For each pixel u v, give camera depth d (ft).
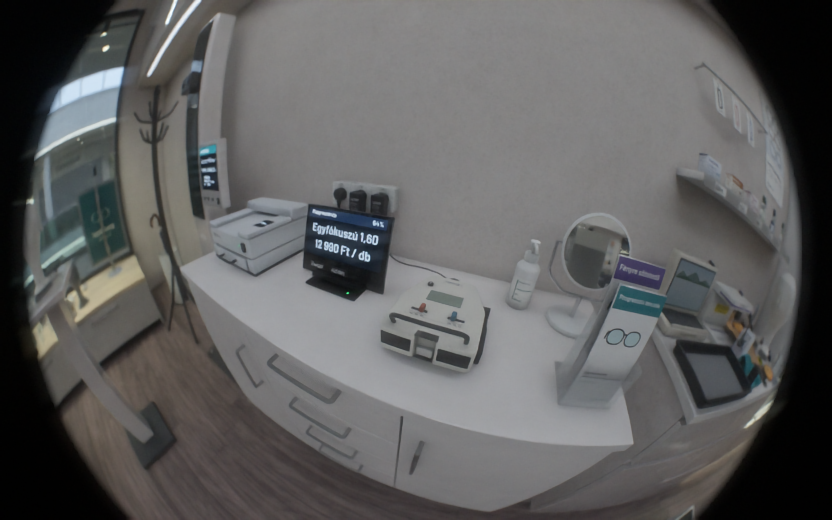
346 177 2.368
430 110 1.833
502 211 1.947
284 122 2.389
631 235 1.541
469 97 1.678
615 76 1.105
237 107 2.585
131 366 2.318
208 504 1.041
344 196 2.270
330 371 1.135
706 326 0.993
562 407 0.940
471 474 1.197
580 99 1.339
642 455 0.700
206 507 0.970
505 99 1.583
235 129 2.746
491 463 1.045
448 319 1.298
